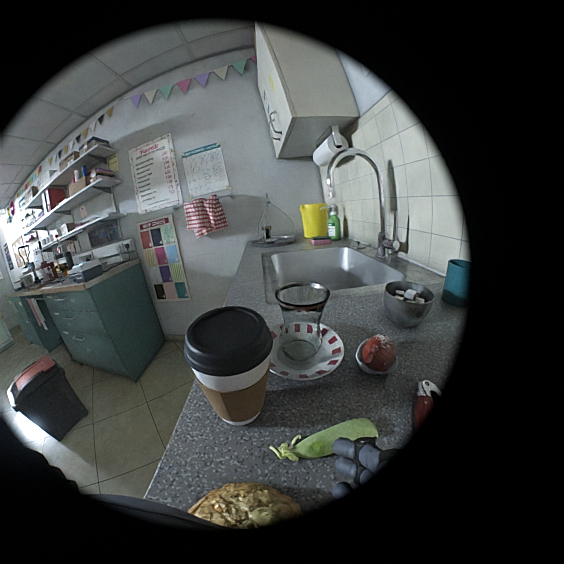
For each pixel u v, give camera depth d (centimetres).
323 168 92.6
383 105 27.3
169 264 148.1
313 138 68.2
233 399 10.8
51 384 72.1
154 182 128.0
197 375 11.4
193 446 12.0
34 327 156.2
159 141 115.6
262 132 99.7
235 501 6.4
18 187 167.3
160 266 150.7
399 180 34.5
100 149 109.1
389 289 22.5
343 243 72.1
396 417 8.5
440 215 22.5
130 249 148.4
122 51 58.6
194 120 105.5
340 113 43.1
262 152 104.9
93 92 87.0
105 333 107.2
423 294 17.6
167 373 132.6
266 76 57.8
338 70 35.2
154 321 164.0
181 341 173.9
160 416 93.3
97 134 122.2
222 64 83.3
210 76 89.2
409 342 15.0
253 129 100.2
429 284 23.8
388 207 43.7
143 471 57.1
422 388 8.6
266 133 99.4
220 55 79.9
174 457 11.0
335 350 17.7
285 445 10.2
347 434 9.0
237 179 115.3
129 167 128.1
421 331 15.4
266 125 97.2
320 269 71.8
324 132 60.1
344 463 5.3
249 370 9.7
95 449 65.9
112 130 118.7
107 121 116.1
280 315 30.7
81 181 118.7
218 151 110.9
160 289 158.5
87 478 47.1
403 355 13.9
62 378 80.9
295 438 10.8
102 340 111.4
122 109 110.0
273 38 35.2
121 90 98.3
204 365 10.1
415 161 25.6
